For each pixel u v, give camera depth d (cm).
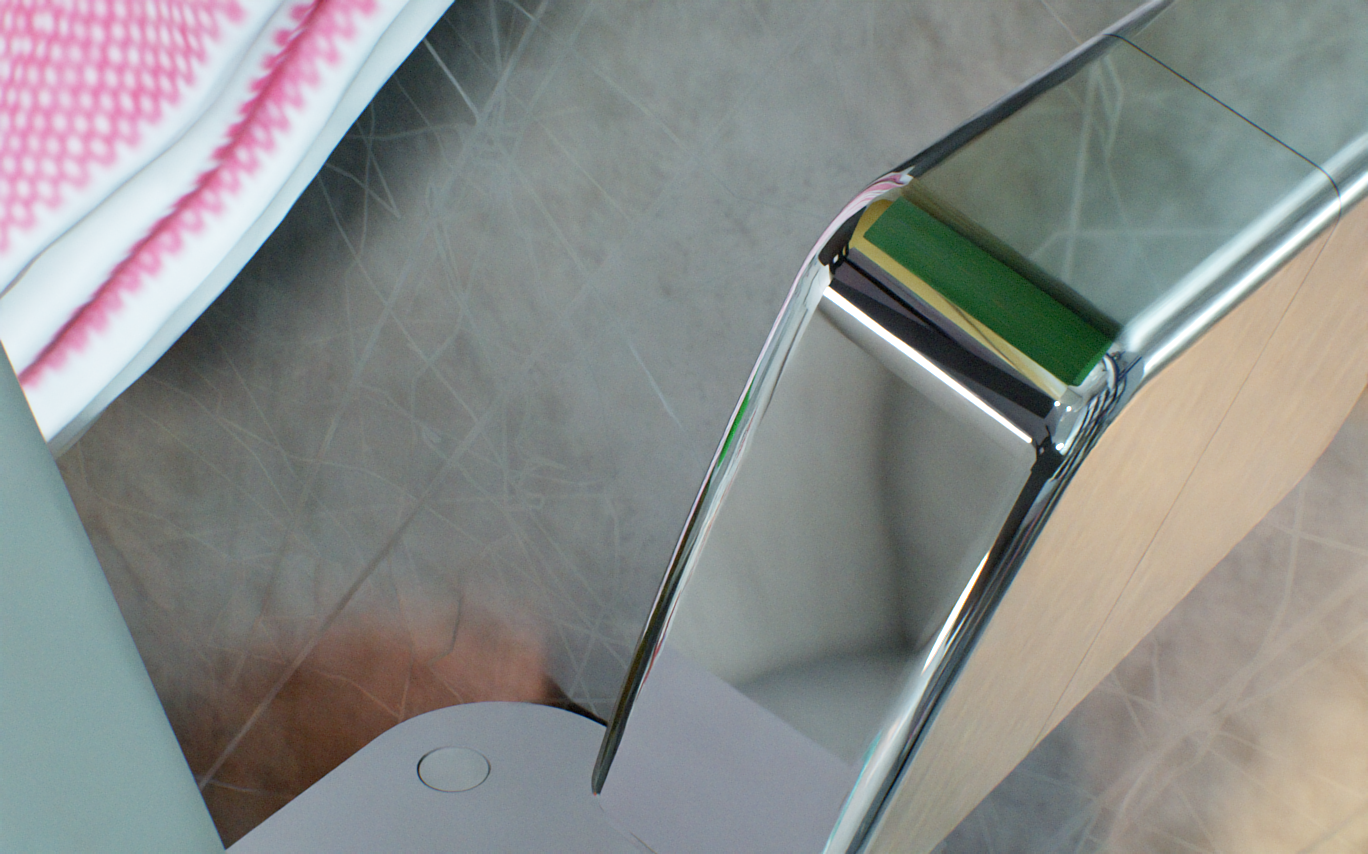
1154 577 12.7
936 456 9.6
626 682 11.2
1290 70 11.0
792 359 9.8
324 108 17.2
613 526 19.4
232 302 21.0
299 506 21.6
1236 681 16.5
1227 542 14.1
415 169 19.1
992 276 9.5
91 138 17.7
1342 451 15.3
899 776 10.4
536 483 19.7
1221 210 10.2
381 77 17.2
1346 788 16.3
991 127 10.1
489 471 20.0
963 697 10.4
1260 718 16.5
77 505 23.6
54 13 17.7
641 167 17.7
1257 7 11.3
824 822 10.7
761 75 16.7
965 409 9.5
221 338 21.3
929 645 9.9
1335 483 15.4
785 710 10.5
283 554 22.0
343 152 19.5
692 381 18.3
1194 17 11.1
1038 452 9.3
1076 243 9.7
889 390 9.6
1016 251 9.6
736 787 11.0
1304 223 10.3
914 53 15.9
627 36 17.3
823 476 9.9
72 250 18.6
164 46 17.0
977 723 11.1
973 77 15.7
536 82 18.0
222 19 16.3
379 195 19.4
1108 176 10.1
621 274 18.2
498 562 20.4
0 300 19.1
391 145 19.1
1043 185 9.9
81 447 23.2
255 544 22.2
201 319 21.4
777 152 16.9
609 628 19.9
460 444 20.0
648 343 18.4
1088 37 15.1
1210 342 10.0
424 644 21.4
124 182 18.0
